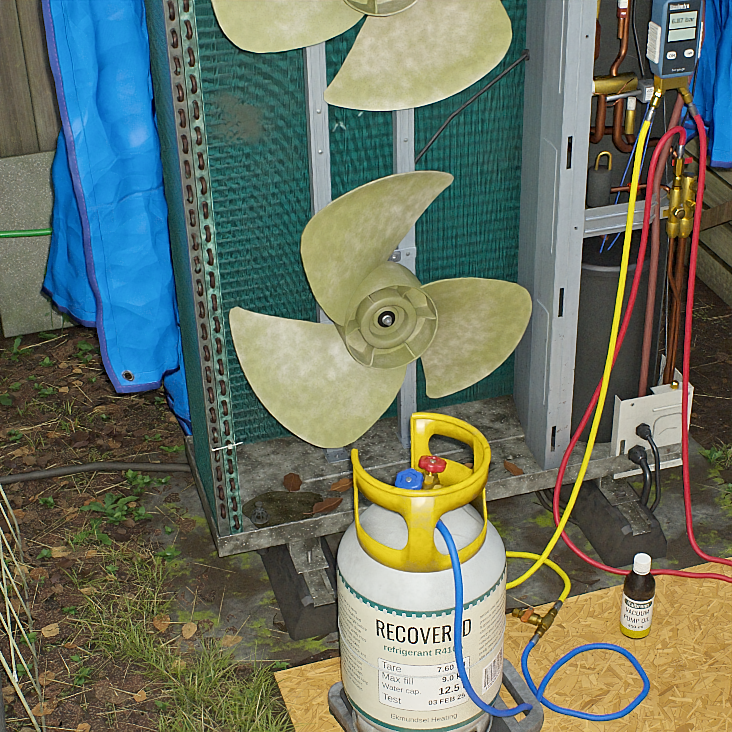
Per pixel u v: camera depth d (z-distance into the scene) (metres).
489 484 2.581
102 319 2.276
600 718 2.262
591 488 2.687
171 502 2.822
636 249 2.509
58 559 2.677
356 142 2.460
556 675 2.362
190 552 2.683
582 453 2.684
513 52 2.461
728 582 2.548
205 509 2.577
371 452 2.695
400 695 2.021
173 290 2.330
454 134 2.510
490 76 2.471
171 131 2.122
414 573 1.930
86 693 2.363
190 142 2.084
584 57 2.194
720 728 2.246
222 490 2.423
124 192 2.187
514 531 2.713
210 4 2.253
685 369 2.511
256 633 2.482
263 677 2.368
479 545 1.962
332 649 2.449
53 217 2.536
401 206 2.374
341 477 2.638
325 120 2.332
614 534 2.593
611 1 2.462
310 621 2.449
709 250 3.504
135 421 3.083
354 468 1.927
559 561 2.630
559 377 2.518
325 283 2.328
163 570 2.638
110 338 2.298
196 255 2.185
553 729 2.256
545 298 2.467
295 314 2.611
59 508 2.813
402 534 1.965
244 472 2.660
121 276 2.250
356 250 2.347
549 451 2.603
